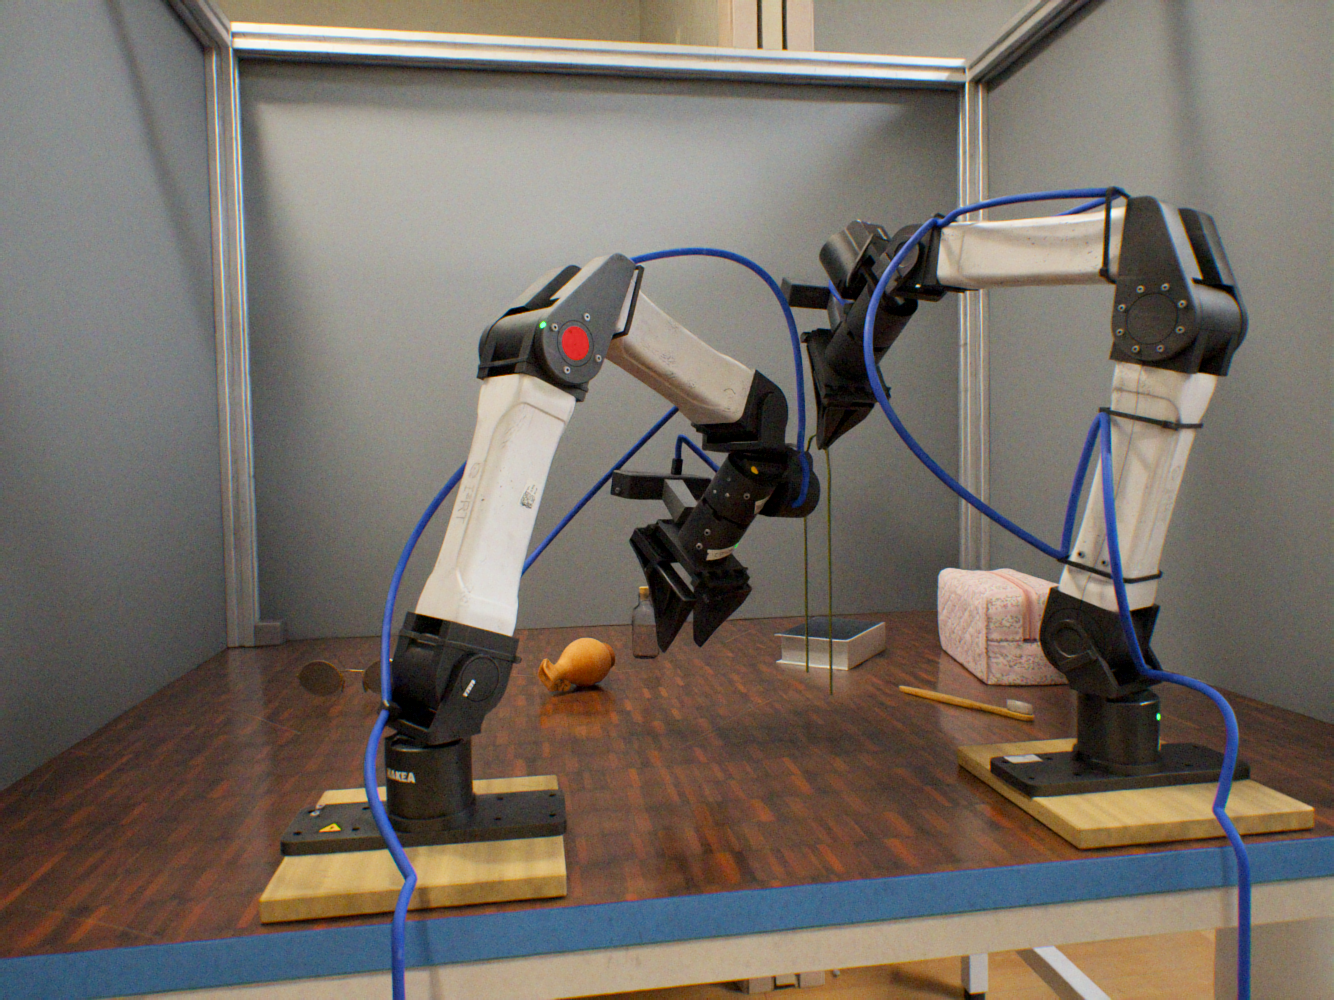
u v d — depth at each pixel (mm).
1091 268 748
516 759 893
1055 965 1405
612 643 1439
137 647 1128
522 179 1542
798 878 632
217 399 1445
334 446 1512
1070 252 765
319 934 575
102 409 1051
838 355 989
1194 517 1144
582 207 1559
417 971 595
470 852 644
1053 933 664
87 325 1020
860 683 1161
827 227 1625
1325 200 947
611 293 744
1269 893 689
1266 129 1019
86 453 1010
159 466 1210
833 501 1646
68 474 969
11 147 876
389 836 587
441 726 649
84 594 998
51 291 944
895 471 1661
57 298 956
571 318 717
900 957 646
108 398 1067
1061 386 1420
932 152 1649
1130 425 730
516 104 1535
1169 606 1193
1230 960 1372
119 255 1106
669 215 1582
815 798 778
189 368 1327
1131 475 732
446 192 1524
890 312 922
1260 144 1028
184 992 574
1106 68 1293
